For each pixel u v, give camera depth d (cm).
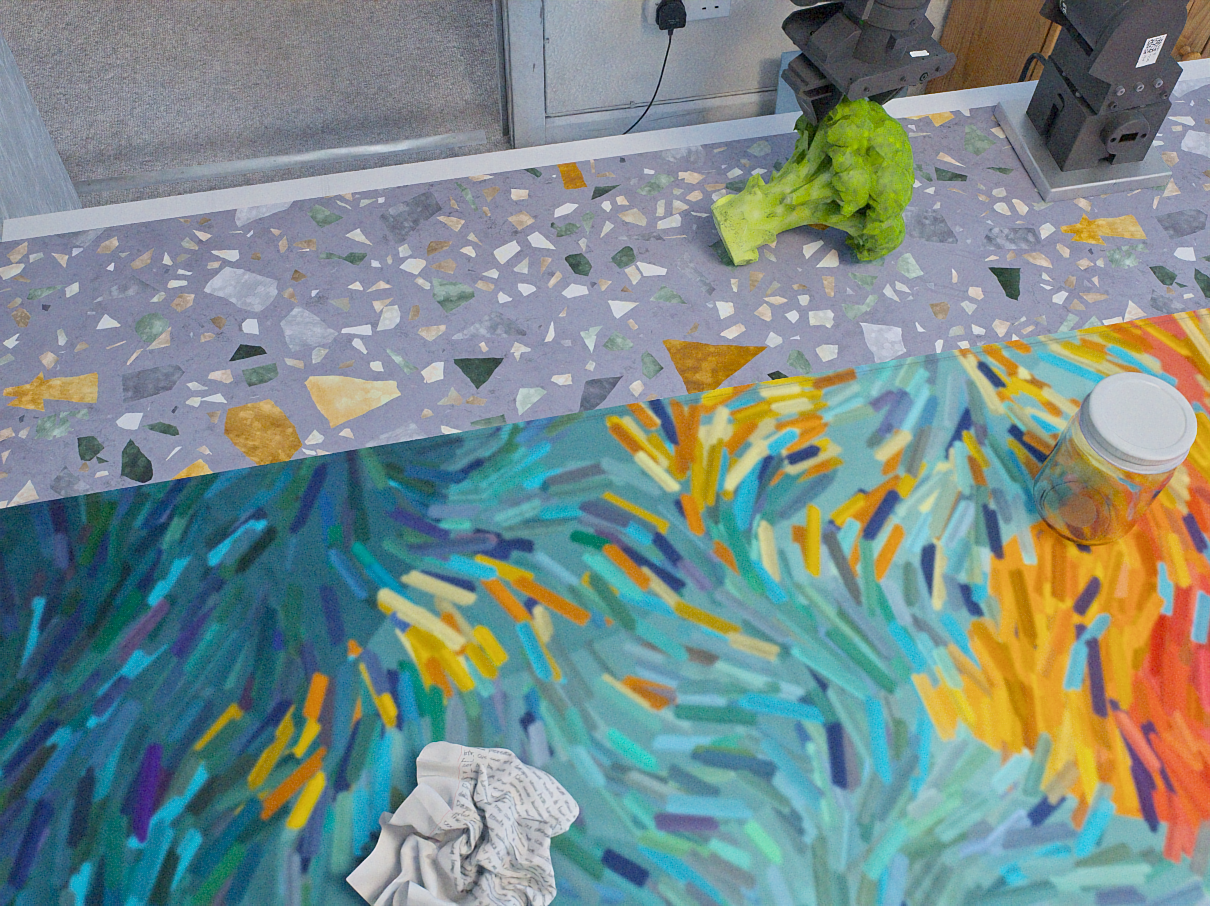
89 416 95.6
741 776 80.6
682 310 102.9
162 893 75.6
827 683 84.4
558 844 77.9
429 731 81.8
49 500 91.2
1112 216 110.3
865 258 103.2
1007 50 201.7
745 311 103.0
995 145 115.1
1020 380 99.5
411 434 95.3
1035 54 121.0
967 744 82.1
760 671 84.8
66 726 81.4
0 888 75.5
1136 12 95.6
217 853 77.0
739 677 84.5
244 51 243.9
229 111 234.0
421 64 242.8
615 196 110.2
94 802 78.6
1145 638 86.8
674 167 112.5
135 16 249.4
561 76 217.2
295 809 78.7
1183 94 119.9
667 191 110.7
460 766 76.7
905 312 103.4
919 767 81.2
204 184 222.9
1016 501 93.0
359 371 98.6
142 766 80.0
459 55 244.5
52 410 95.8
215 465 93.3
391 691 83.4
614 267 105.5
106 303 102.0
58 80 238.0
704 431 96.0
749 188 102.2
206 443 94.4
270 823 78.2
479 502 91.9
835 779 80.6
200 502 91.4
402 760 80.7
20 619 85.7
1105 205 111.0
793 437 95.8
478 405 97.0
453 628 86.1
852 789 80.3
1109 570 89.8
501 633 86.0
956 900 76.4
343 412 96.3
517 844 74.9
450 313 102.2
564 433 95.6
